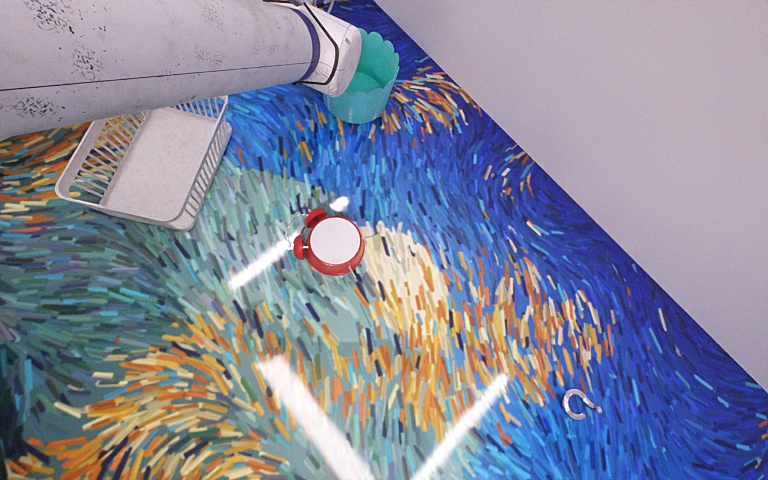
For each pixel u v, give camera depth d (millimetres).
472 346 745
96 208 665
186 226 729
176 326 669
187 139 791
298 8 459
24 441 579
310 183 807
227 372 658
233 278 714
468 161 895
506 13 743
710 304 791
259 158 807
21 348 620
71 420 598
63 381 614
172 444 609
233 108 838
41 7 159
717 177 630
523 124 883
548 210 885
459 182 871
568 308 808
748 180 598
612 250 877
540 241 853
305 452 636
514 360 750
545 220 874
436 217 830
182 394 635
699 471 736
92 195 723
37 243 678
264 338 687
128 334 653
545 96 791
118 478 583
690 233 728
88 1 179
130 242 705
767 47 488
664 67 591
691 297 817
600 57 657
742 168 594
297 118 857
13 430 582
